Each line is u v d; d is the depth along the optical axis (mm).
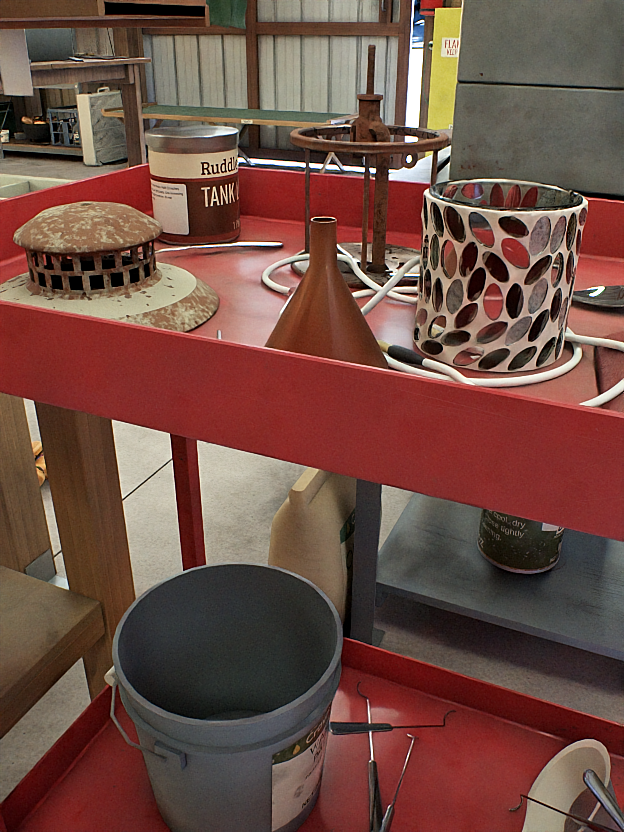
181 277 566
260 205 816
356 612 1316
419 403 330
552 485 320
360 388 339
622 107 824
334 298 420
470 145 909
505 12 832
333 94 5684
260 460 1920
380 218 619
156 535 1634
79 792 886
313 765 810
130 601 1071
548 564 1344
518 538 1311
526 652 1333
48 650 924
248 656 957
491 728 974
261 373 358
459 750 944
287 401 359
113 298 512
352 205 773
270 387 360
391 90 5496
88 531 962
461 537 1436
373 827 845
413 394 329
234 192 724
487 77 869
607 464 306
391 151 560
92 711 941
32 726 1181
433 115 4897
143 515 1701
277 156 6044
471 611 1261
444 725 975
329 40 5538
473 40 858
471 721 984
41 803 872
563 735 957
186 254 697
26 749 1143
